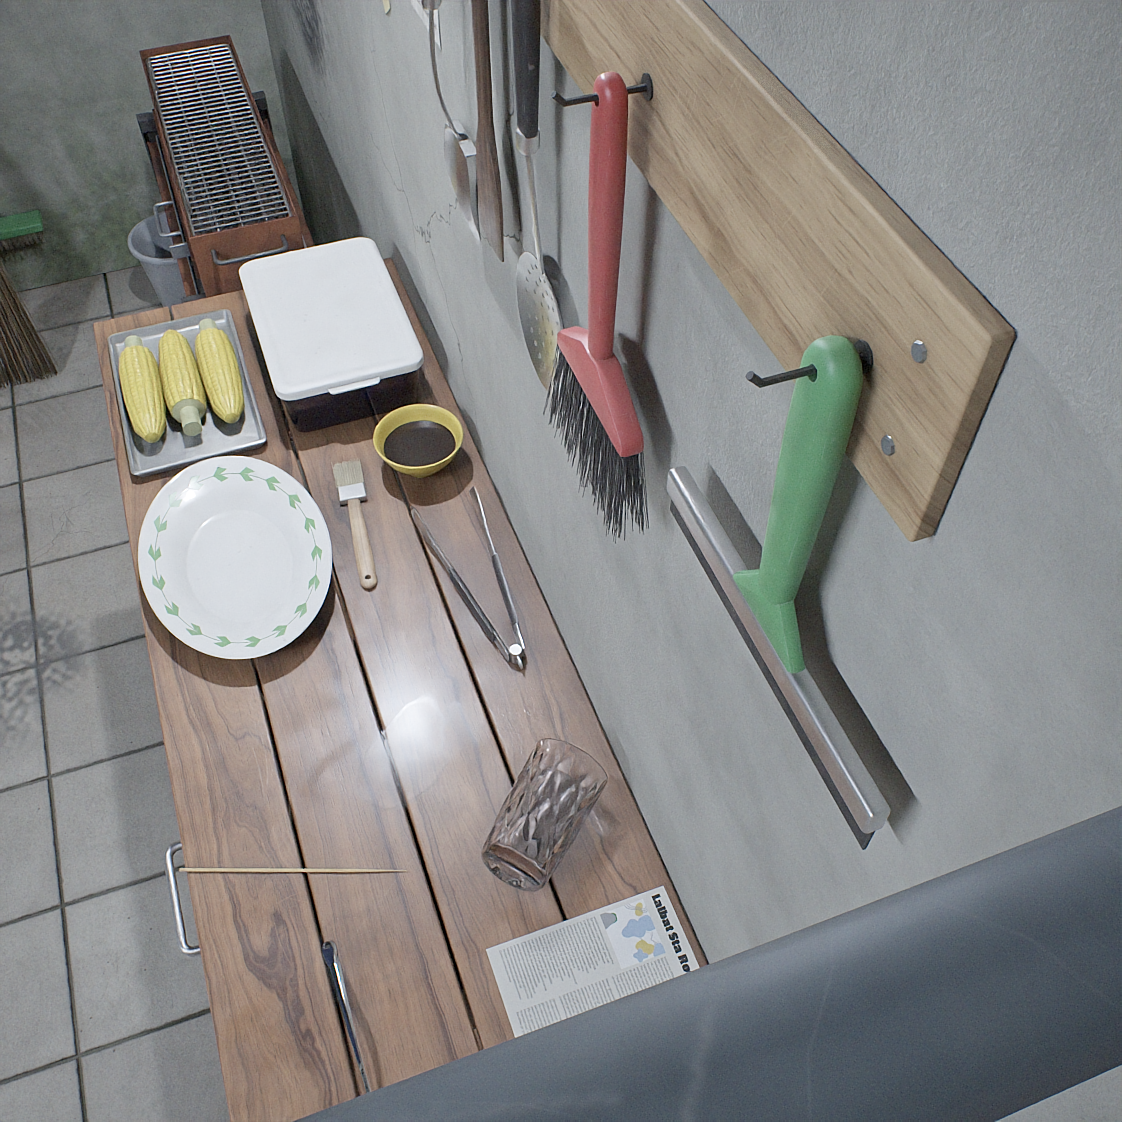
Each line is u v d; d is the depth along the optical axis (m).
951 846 0.528
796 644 0.572
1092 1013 0.054
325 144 2.073
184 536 1.323
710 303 0.620
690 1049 0.052
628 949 1.032
